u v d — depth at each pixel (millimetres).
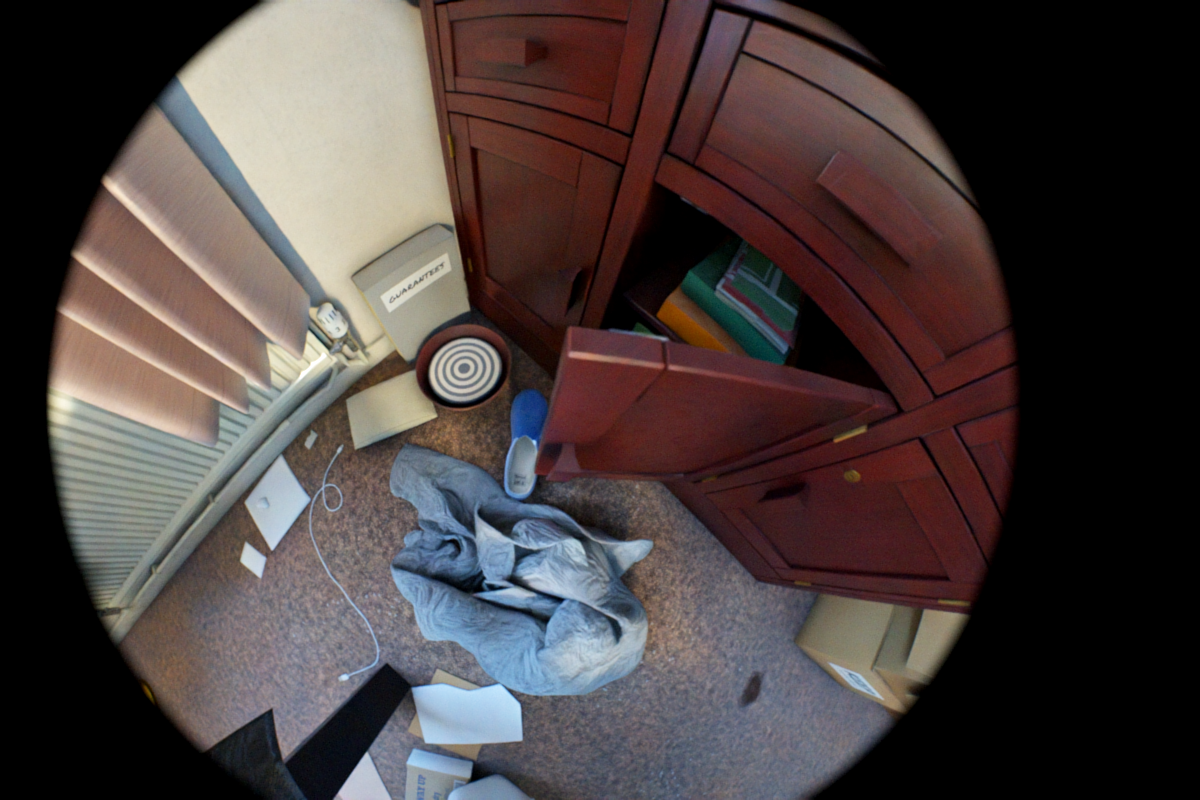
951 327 88
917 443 142
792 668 462
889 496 192
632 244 320
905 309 114
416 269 560
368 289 501
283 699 387
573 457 311
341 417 718
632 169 235
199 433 275
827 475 263
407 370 778
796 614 531
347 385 739
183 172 123
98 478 190
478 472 681
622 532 643
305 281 449
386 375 770
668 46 114
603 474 511
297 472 650
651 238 370
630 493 679
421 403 683
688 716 438
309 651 465
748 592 572
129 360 167
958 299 76
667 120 169
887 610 315
